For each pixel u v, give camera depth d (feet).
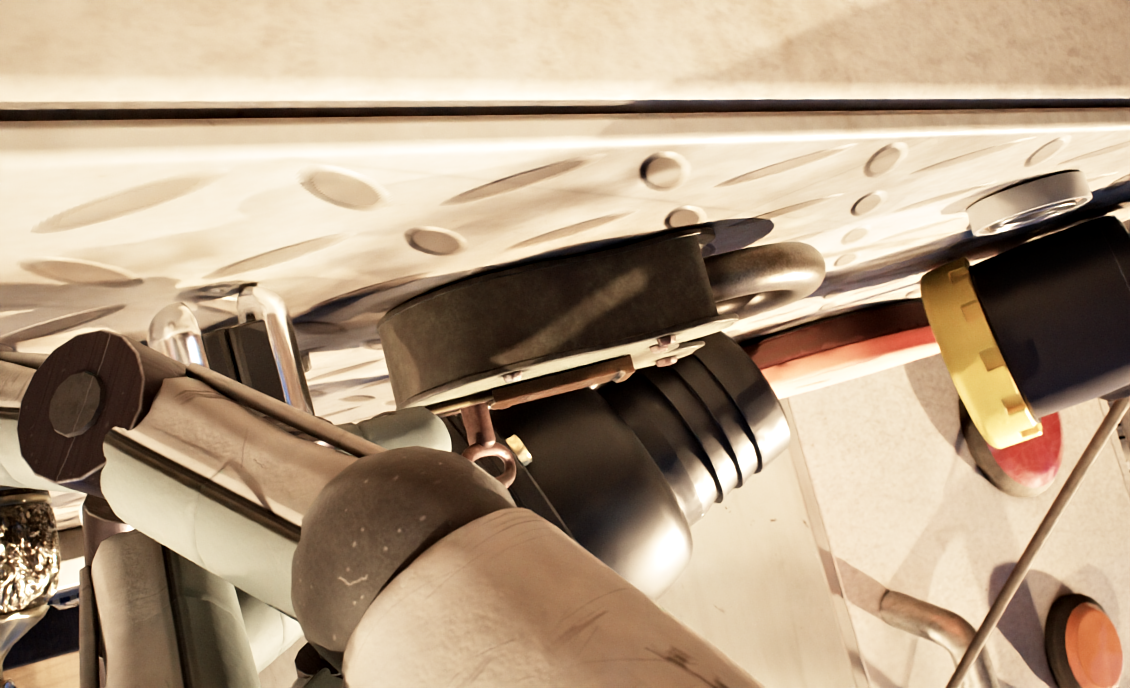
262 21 0.452
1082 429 2.877
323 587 0.309
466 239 0.647
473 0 0.515
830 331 1.635
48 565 1.145
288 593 0.328
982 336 1.226
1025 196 0.933
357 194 0.513
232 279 0.602
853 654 2.239
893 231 1.024
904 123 0.675
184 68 0.428
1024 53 0.773
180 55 0.429
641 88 0.563
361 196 0.517
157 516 0.353
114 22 0.418
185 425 0.363
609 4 0.563
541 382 0.801
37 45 0.400
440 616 0.283
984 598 2.500
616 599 0.290
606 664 0.266
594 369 0.804
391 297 0.750
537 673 0.264
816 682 2.308
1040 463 2.647
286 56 0.454
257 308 0.607
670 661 0.271
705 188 0.674
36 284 0.522
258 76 0.445
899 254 1.188
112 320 0.622
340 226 0.556
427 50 0.494
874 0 0.691
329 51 0.466
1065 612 2.593
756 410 1.232
